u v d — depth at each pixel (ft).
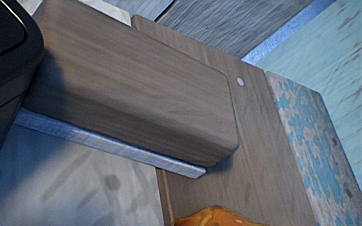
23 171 0.540
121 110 0.555
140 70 0.593
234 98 0.945
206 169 0.764
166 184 0.686
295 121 1.073
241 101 0.958
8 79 0.383
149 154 0.655
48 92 0.513
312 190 0.958
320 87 1.283
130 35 0.619
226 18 1.334
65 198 0.558
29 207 0.521
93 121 0.568
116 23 0.612
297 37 1.388
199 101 0.644
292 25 9.630
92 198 0.585
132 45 0.610
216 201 0.738
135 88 0.567
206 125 0.627
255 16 1.350
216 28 1.364
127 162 0.657
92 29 0.572
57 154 0.585
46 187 0.549
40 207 0.530
